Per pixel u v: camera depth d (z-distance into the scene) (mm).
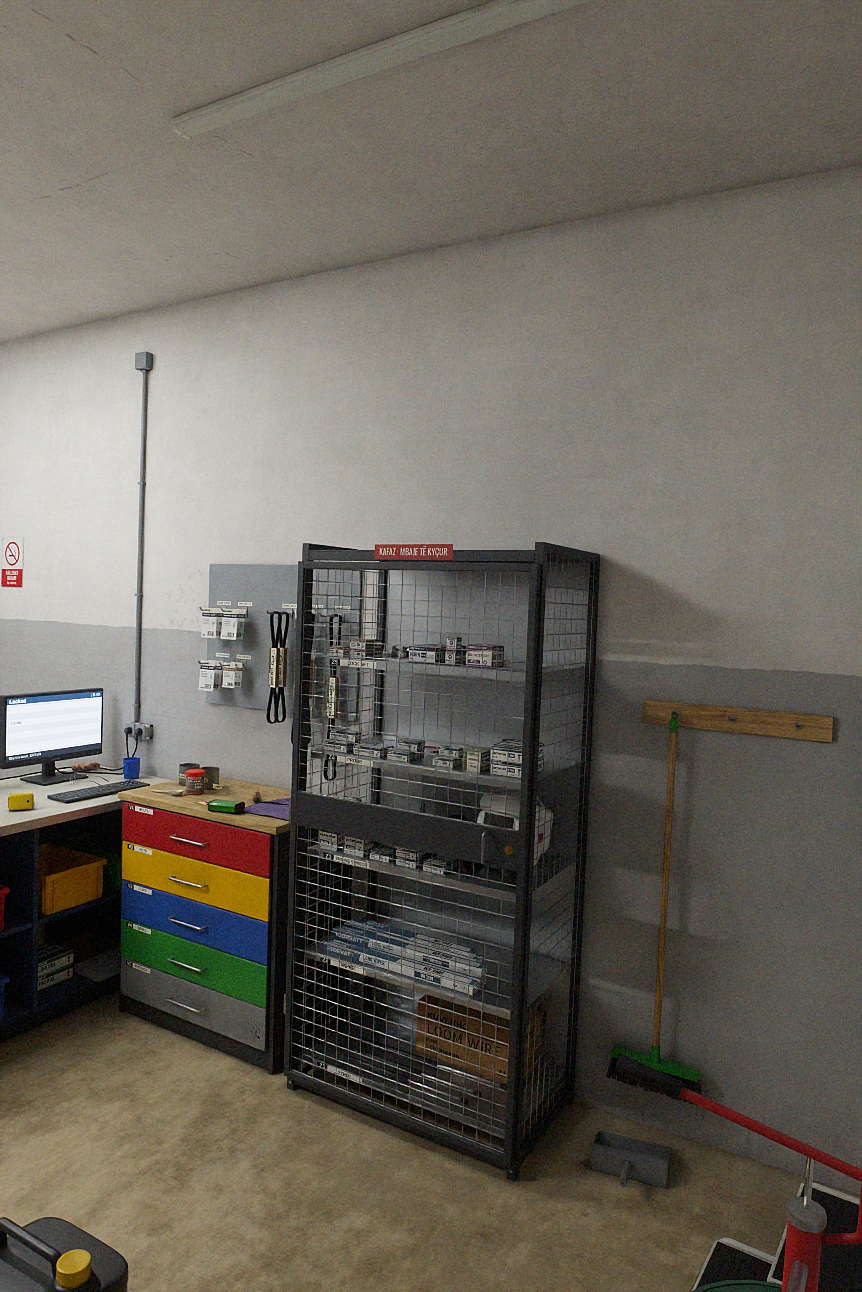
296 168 2680
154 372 4064
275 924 3098
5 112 2396
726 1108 1242
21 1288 1537
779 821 2665
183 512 3978
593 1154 2644
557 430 3022
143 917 3437
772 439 2656
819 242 2574
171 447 4012
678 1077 2766
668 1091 1274
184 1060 3195
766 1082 2695
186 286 3753
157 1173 2551
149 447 4089
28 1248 1638
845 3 1837
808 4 1847
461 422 3219
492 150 2531
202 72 2190
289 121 2411
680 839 2825
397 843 2744
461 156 2572
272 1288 2132
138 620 4120
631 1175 2603
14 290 3859
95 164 2688
